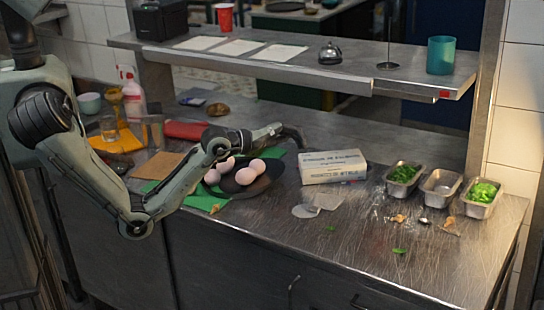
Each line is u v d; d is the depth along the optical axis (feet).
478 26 10.636
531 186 5.429
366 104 15.831
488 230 5.048
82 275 8.103
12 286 4.365
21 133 3.516
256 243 5.276
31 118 3.511
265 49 6.351
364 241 5.023
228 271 5.958
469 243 4.890
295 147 6.922
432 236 5.022
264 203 5.745
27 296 4.386
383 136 7.042
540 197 5.414
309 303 5.251
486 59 5.121
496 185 5.440
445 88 4.842
